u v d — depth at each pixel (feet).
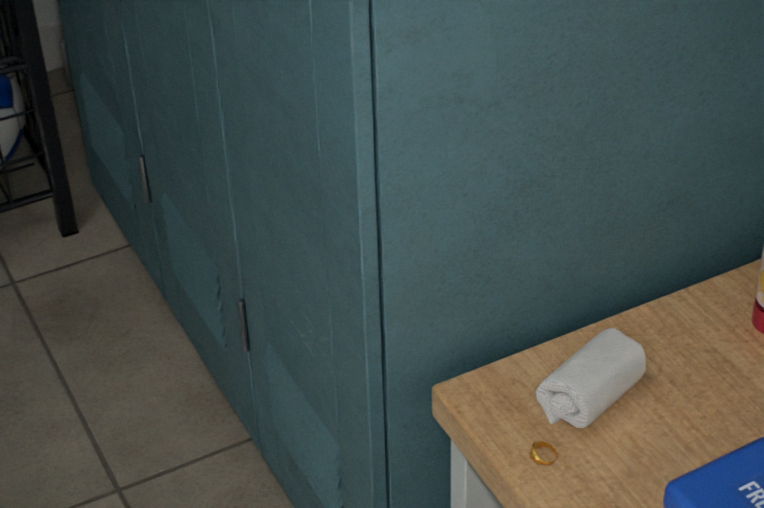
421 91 3.703
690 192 4.420
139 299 6.897
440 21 3.606
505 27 3.714
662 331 4.400
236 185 4.819
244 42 4.270
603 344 4.102
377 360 4.203
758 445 3.768
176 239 5.814
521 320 4.386
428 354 4.276
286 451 5.323
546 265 4.300
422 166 3.849
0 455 6.151
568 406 4.013
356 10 3.482
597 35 3.878
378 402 4.307
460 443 4.182
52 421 6.296
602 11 3.839
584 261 4.370
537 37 3.784
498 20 3.691
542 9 3.738
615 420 4.122
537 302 4.374
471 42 3.690
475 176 3.960
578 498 3.905
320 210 4.128
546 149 4.029
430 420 4.450
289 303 4.694
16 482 6.032
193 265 5.689
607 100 4.033
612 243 4.383
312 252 4.314
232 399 5.838
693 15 4.004
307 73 3.872
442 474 4.627
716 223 4.563
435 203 3.946
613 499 3.899
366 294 4.032
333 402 4.599
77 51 6.424
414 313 4.151
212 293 5.556
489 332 4.349
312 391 4.773
